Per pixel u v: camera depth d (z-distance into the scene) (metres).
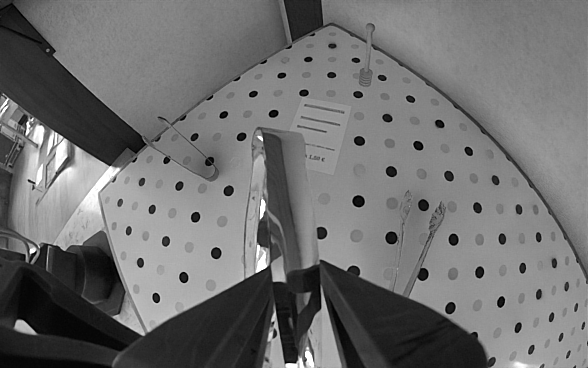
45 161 1.726
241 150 0.322
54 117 0.331
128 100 0.455
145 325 0.247
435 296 0.209
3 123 1.342
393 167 0.275
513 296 0.178
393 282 0.205
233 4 0.439
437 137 0.279
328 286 0.079
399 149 0.283
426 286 0.216
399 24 0.287
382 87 0.325
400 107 0.306
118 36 0.330
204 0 0.391
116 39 0.332
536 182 0.217
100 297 0.340
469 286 0.202
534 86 0.156
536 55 0.131
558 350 0.110
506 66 0.179
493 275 0.198
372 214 0.259
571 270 0.153
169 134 0.362
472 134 0.270
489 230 0.219
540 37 0.112
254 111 0.345
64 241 0.451
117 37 0.330
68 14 0.220
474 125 0.275
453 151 0.267
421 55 0.297
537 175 0.211
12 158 1.995
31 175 1.750
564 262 0.163
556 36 0.092
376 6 0.295
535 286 0.171
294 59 0.378
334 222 0.264
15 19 0.136
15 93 0.222
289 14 0.507
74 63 0.298
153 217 0.308
